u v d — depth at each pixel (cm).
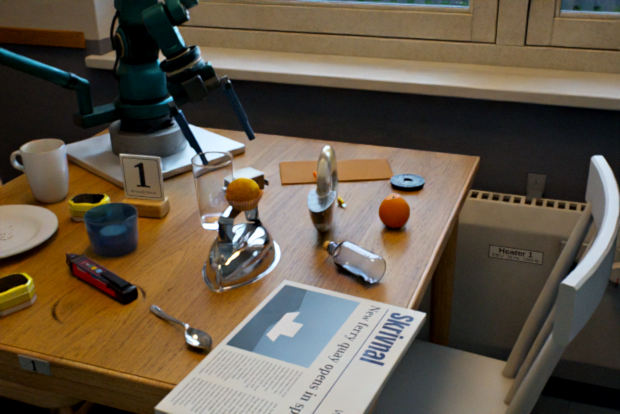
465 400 121.3
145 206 119.6
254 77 165.9
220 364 83.2
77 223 119.2
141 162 118.2
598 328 154.2
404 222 113.6
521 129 152.7
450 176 133.4
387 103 160.6
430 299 165.6
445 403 120.7
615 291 149.7
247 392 78.7
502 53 162.8
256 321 90.8
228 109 175.1
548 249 151.1
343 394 78.1
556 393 175.5
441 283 148.5
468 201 154.7
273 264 105.6
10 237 113.5
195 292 99.3
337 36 174.5
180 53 118.0
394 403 121.0
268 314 92.1
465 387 124.3
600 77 153.8
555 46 160.1
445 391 123.5
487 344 165.1
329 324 89.9
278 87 168.2
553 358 85.8
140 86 136.7
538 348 113.8
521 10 157.8
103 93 185.9
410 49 169.6
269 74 164.3
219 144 146.4
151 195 120.3
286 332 88.5
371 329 88.7
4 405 191.9
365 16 170.5
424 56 169.1
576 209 148.8
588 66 157.7
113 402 92.1
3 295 93.9
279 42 180.2
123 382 83.9
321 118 167.6
